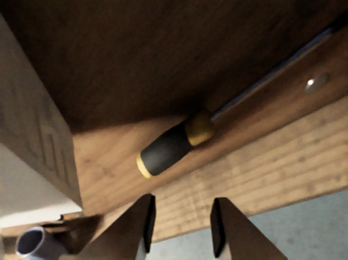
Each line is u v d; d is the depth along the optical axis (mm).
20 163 76
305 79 141
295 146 186
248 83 135
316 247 204
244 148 213
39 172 86
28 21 83
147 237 75
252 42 109
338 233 193
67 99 122
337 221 192
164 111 146
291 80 139
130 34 94
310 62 128
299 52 105
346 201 187
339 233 192
